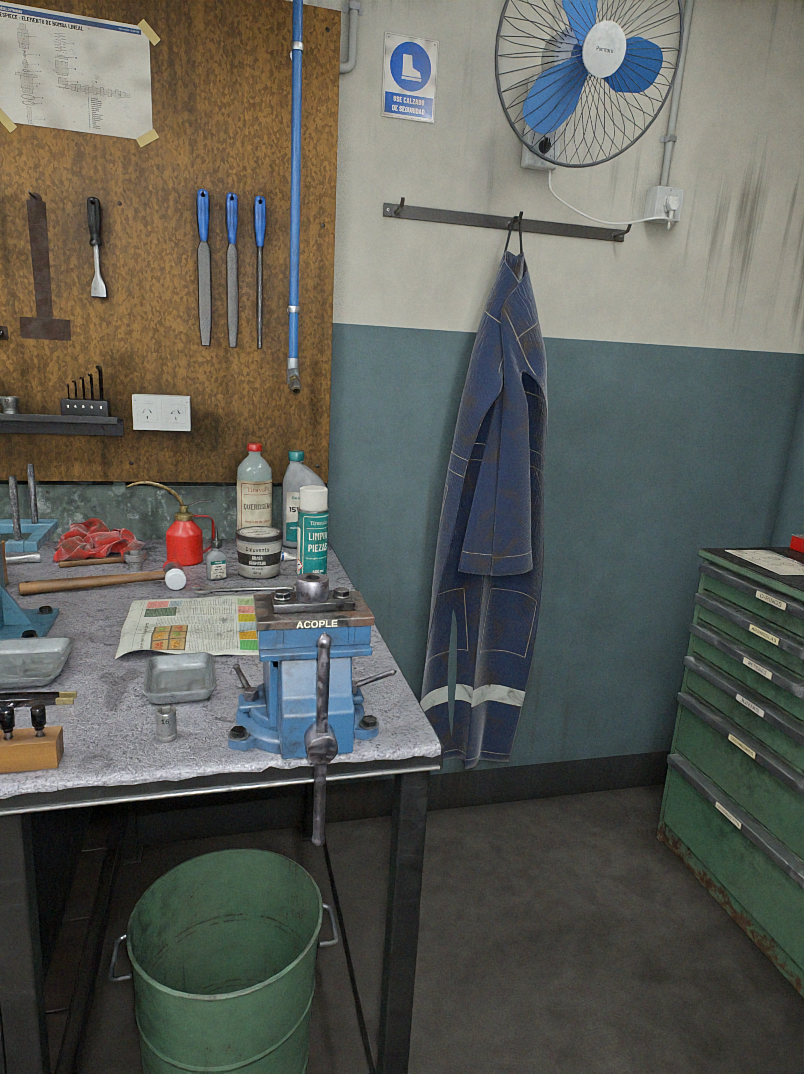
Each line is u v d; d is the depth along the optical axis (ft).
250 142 5.068
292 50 4.854
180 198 5.048
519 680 6.878
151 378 5.308
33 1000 2.869
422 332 5.849
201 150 5.003
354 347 5.740
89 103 4.764
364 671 3.543
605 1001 5.129
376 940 5.535
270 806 6.655
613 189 5.943
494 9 5.352
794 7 5.931
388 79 5.285
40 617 3.891
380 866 6.328
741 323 6.581
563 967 5.392
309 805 6.537
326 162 5.227
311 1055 4.617
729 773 5.917
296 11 4.778
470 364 5.775
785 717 5.276
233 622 4.058
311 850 6.480
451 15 5.288
